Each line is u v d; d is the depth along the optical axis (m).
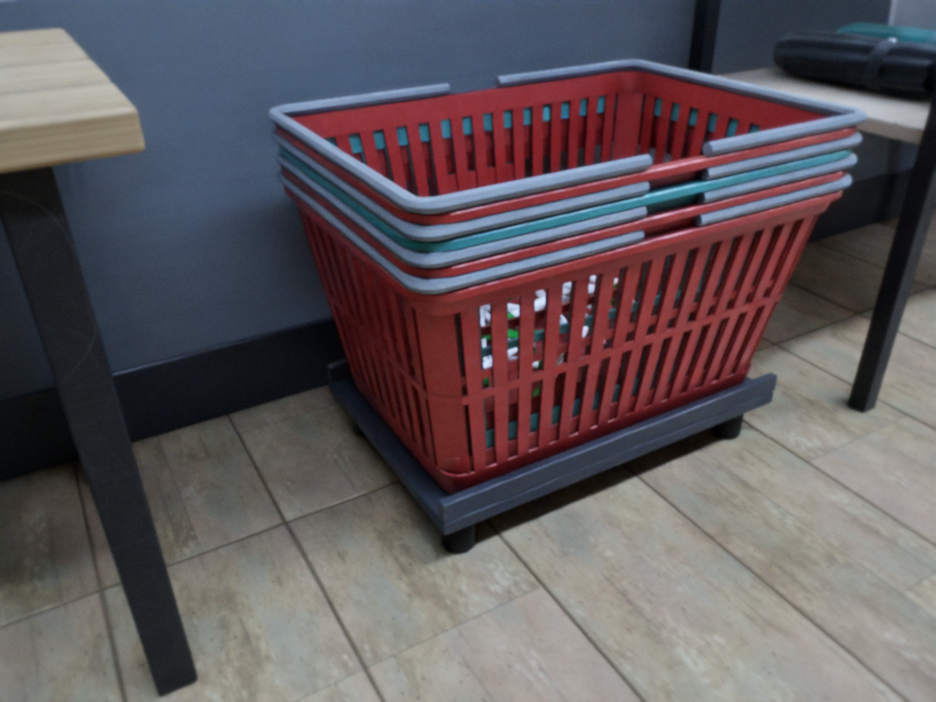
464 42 0.865
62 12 0.669
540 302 0.794
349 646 0.628
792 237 0.720
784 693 0.584
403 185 0.808
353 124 0.764
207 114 0.763
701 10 0.944
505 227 0.533
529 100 0.851
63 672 0.611
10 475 0.816
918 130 0.765
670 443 0.776
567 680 0.597
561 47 0.929
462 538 0.705
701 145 0.835
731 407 0.801
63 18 0.671
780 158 0.638
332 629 0.643
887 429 0.869
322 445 0.860
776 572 0.689
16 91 0.439
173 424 0.883
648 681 0.595
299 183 0.694
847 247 1.313
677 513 0.756
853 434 0.862
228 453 0.851
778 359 1.003
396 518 0.757
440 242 0.514
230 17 0.736
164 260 0.804
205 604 0.668
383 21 0.810
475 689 0.592
